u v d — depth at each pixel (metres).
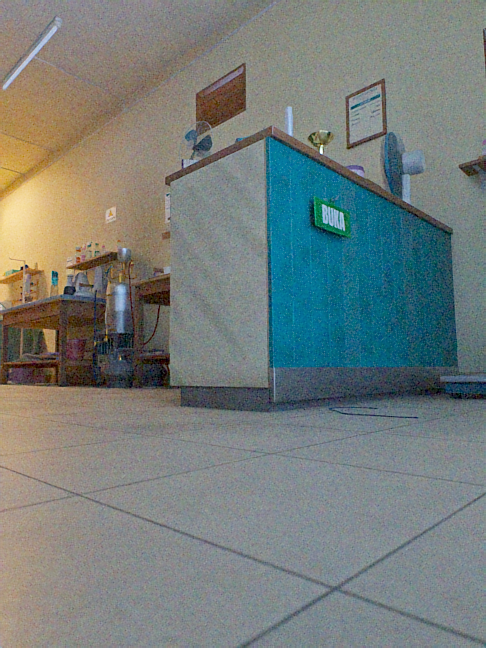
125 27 3.901
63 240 5.733
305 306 1.477
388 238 1.941
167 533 0.353
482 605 0.240
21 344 5.588
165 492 0.472
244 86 3.659
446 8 2.583
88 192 5.359
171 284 1.698
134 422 1.129
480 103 2.427
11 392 2.991
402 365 1.945
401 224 2.045
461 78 2.502
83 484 0.510
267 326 1.365
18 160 6.315
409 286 2.055
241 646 0.207
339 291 1.631
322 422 1.081
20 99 4.909
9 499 0.453
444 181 2.531
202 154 3.708
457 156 2.491
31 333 5.891
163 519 0.386
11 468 0.601
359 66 2.949
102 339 4.236
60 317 4.162
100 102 4.981
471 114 2.455
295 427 0.993
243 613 0.235
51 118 5.283
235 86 3.796
